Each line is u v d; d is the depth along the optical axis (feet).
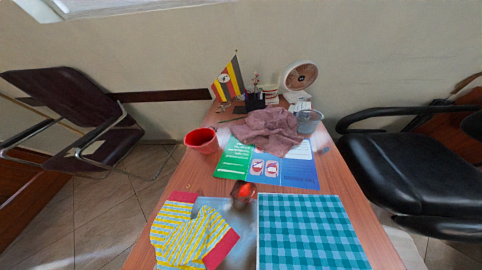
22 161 2.559
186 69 2.240
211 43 1.870
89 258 2.553
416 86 2.332
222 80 1.819
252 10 1.542
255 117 1.785
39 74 2.204
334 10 1.511
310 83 2.166
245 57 2.021
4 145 2.371
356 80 2.281
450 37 1.685
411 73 2.127
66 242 2.781
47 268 2.491
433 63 1.975
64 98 2.559
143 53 2.036
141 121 3.700
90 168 2.558
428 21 1.558
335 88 2.444
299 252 0.852
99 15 1.906
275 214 1.025
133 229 2.864
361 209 1.013
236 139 1.686
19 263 2.580
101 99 2.608
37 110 3.334
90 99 2.566
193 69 2.235
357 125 3.417
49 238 2.861
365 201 1.052
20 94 2.958
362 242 0.872
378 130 2.665
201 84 2.499
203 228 0.936
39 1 1.747
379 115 2.169
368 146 2.169
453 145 2.532
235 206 1.098
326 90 2.493
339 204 1.043
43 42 1.959
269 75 2.270
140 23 1.701
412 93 2.466
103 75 2.420
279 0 1.459
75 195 3.580
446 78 2.175
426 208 1.526
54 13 1.872
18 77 2.283
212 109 2.335
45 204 3.400
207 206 1.102
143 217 3.030
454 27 1.596
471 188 1.581
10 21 1.744
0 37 1.924
